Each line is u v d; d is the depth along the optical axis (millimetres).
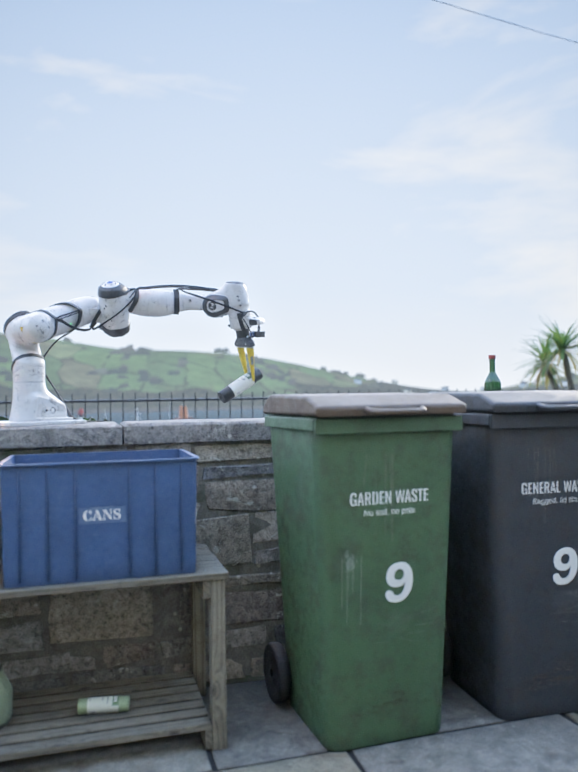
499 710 2207
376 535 2036
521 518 2181
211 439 2511
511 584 2178
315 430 1951
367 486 2022
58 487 1948
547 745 2038
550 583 2213
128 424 2438
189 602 2498
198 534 2508
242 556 2551
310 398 1999
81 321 2633
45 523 1938
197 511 2511
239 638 2545
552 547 2211
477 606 2295
